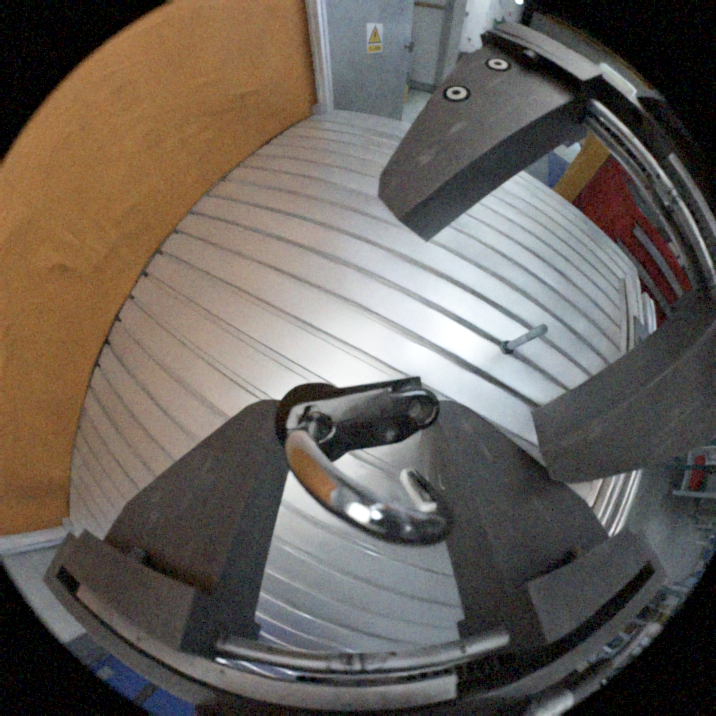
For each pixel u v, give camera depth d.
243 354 0.267
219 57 0.122
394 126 0.380
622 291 0.272
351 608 0.199
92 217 0.161
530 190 0.331
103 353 0.273
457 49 0.940
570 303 0.281
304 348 0.267
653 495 0.776
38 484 0.129
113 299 0.267
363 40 0.297
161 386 0.260
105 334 0.275
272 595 0.207
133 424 0.249
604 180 0.402
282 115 0.341
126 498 0.224
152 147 0.178
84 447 0.238
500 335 0.266
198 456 0.058
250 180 0.336
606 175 0.383
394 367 0.261
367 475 0.237
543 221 0.312
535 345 0.263
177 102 0.150
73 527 0.190
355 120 0.383
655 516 0.706
